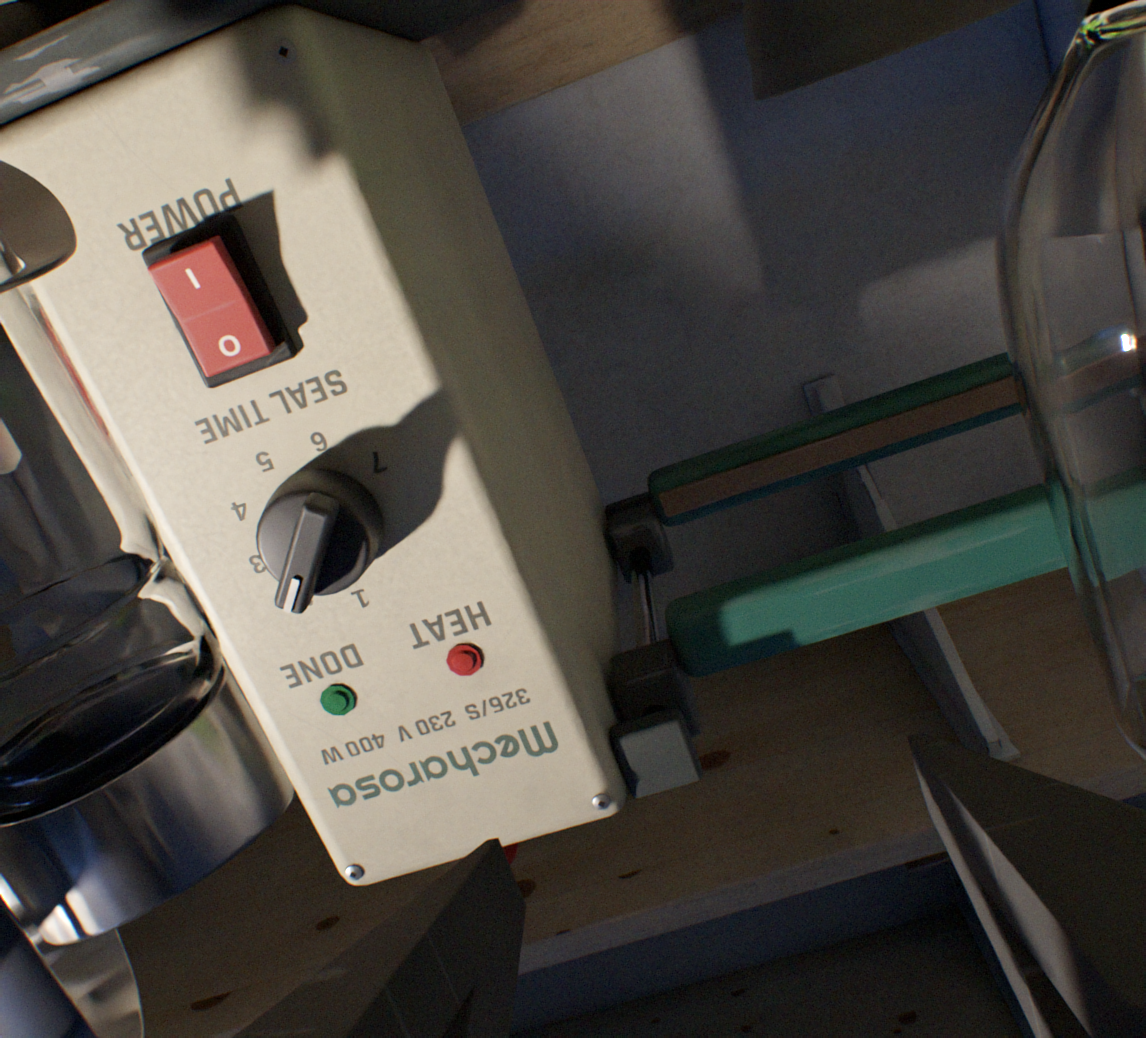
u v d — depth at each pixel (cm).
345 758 33.2
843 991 88.1
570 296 74.3
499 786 33.3
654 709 35.4
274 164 27.0
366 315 28.3
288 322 28.4
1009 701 63.5
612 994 95.4
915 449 77.7
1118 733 57.8
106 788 17.5
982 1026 80.6
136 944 73.9
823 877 58.0
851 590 34.1
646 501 51.5
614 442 77.8
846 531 79.7
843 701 69.6
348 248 27.7
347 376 28.9
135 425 29.6
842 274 73.5
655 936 93.2
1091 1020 7.4
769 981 91.8
